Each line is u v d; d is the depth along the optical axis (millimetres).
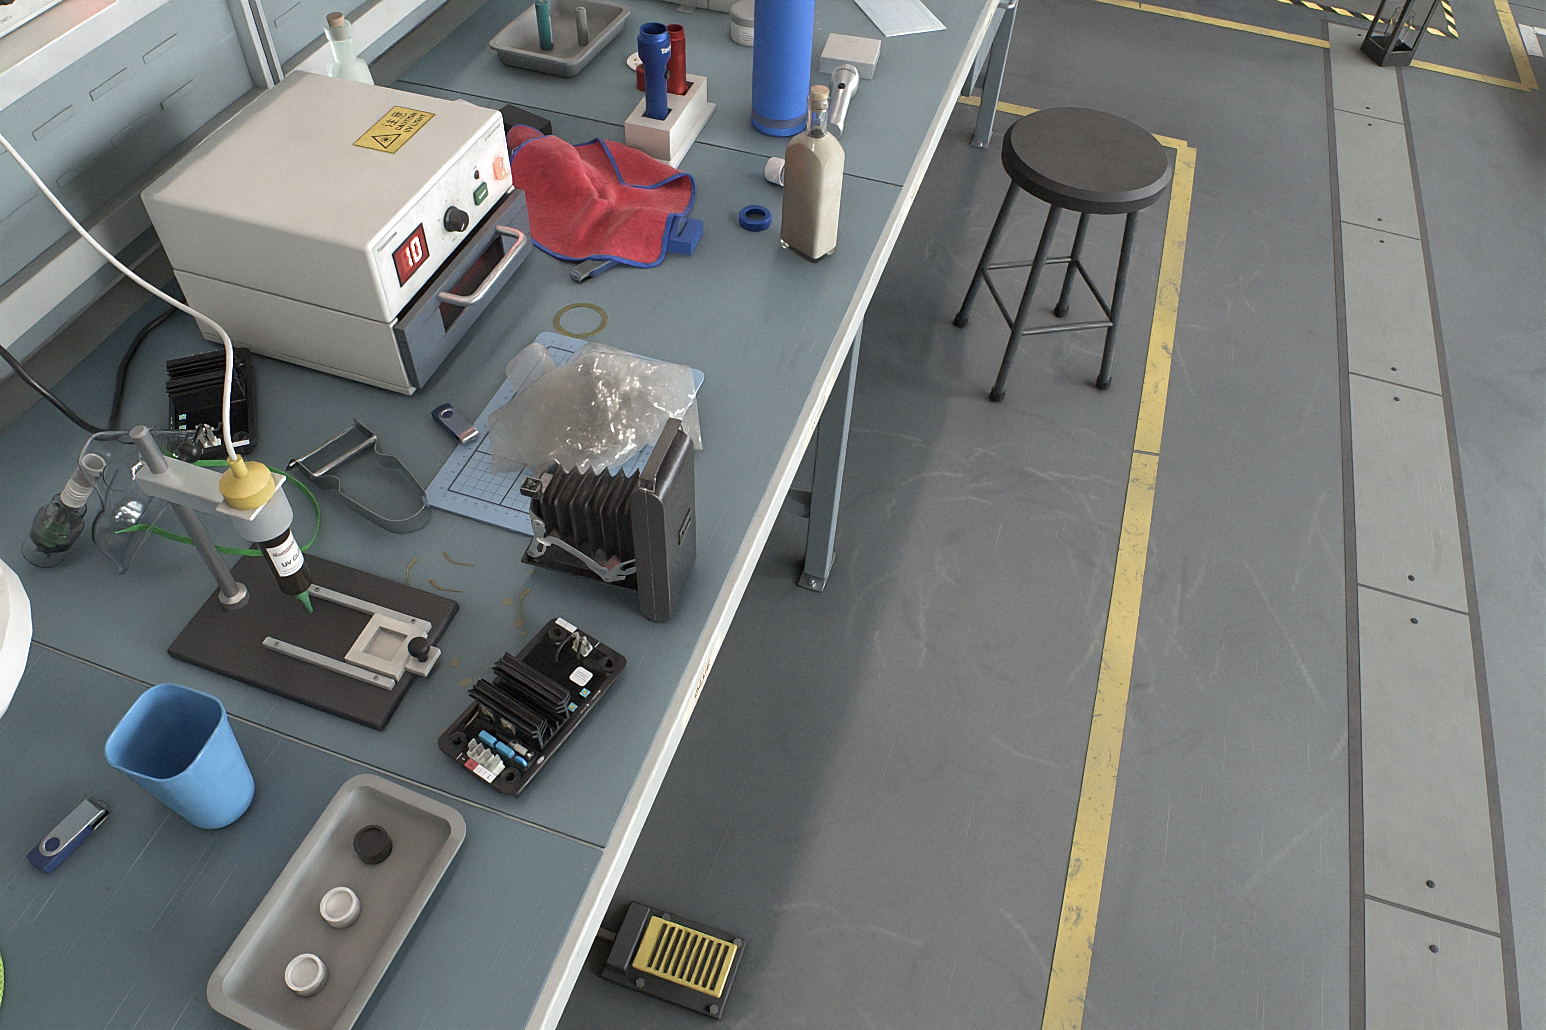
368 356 971
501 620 848
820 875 1520
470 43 1450
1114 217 2602
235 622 824
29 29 738
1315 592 1883
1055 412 2150
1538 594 1900
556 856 727
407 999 662
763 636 1777
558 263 1143
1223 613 1845
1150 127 2889
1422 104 3065
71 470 930
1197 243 2548
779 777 1615
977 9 1579
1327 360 2293
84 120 981
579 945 694
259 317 981
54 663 804
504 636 839
